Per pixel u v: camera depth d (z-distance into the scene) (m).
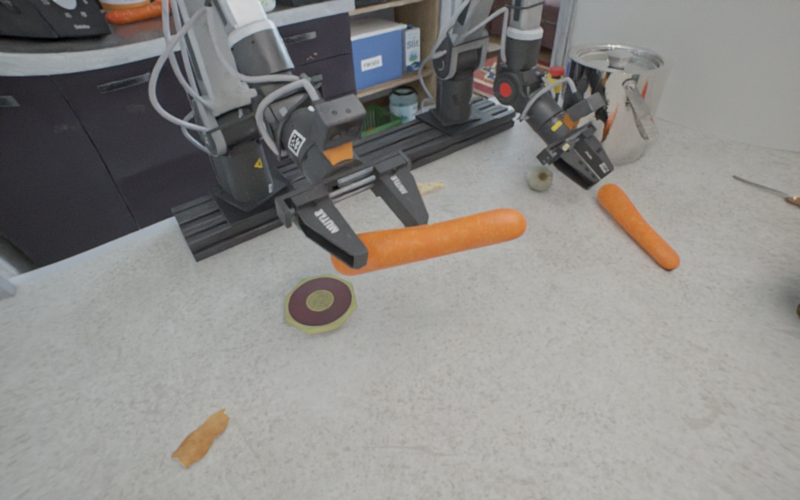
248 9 0.438
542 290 0.572
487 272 0.603
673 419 0.424
